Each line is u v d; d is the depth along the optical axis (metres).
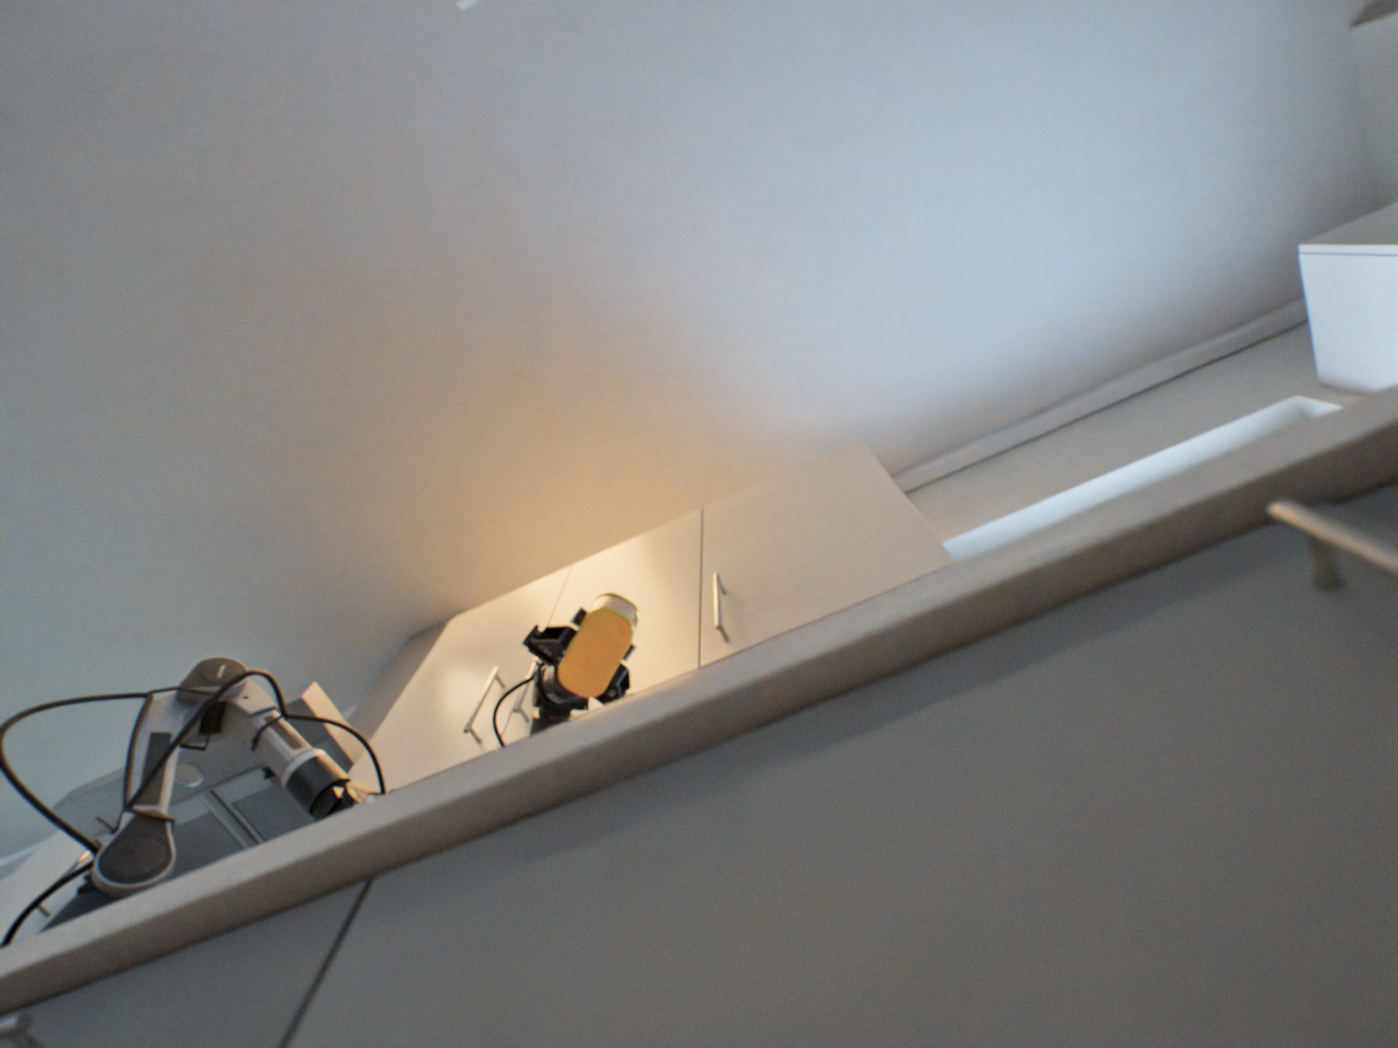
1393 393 0.390
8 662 2.420
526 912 0.381
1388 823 0.232
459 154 1.863
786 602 1.158
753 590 1.248
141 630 2.376
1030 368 2.069
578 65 1.790
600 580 1.631
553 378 2.078
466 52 1.779
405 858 0.474
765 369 2.070
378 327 2.023
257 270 1.965
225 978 0.447
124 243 1.937
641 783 0.435
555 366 2.065
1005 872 0.279
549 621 1.554
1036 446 2.044
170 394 2.089
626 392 2.093
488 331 2.029
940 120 1.837
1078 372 2.073
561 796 0.455
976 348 2.048
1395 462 0.376
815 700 0.429
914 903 0.285
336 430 2.131
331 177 1.881
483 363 2.061
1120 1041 0.215
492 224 1.926
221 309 2.002
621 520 2.238
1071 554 0.396
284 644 2.396
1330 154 1.863
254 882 0.482
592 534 2.254
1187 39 1.769
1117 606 0.381
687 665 1.121
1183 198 1.903
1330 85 1.804
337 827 0.489
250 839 1.418
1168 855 0.256
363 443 2.145
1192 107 1.824
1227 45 1.773
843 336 2.036
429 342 2.039
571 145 1.857
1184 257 1.957
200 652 2.407
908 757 0.356
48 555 2.275
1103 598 0.392
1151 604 0.371
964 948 0.261
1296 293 1.992
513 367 2.066
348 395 2.093
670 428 2.132
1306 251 1.531
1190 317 2.016
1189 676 0.320
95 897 0.653
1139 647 0.349
